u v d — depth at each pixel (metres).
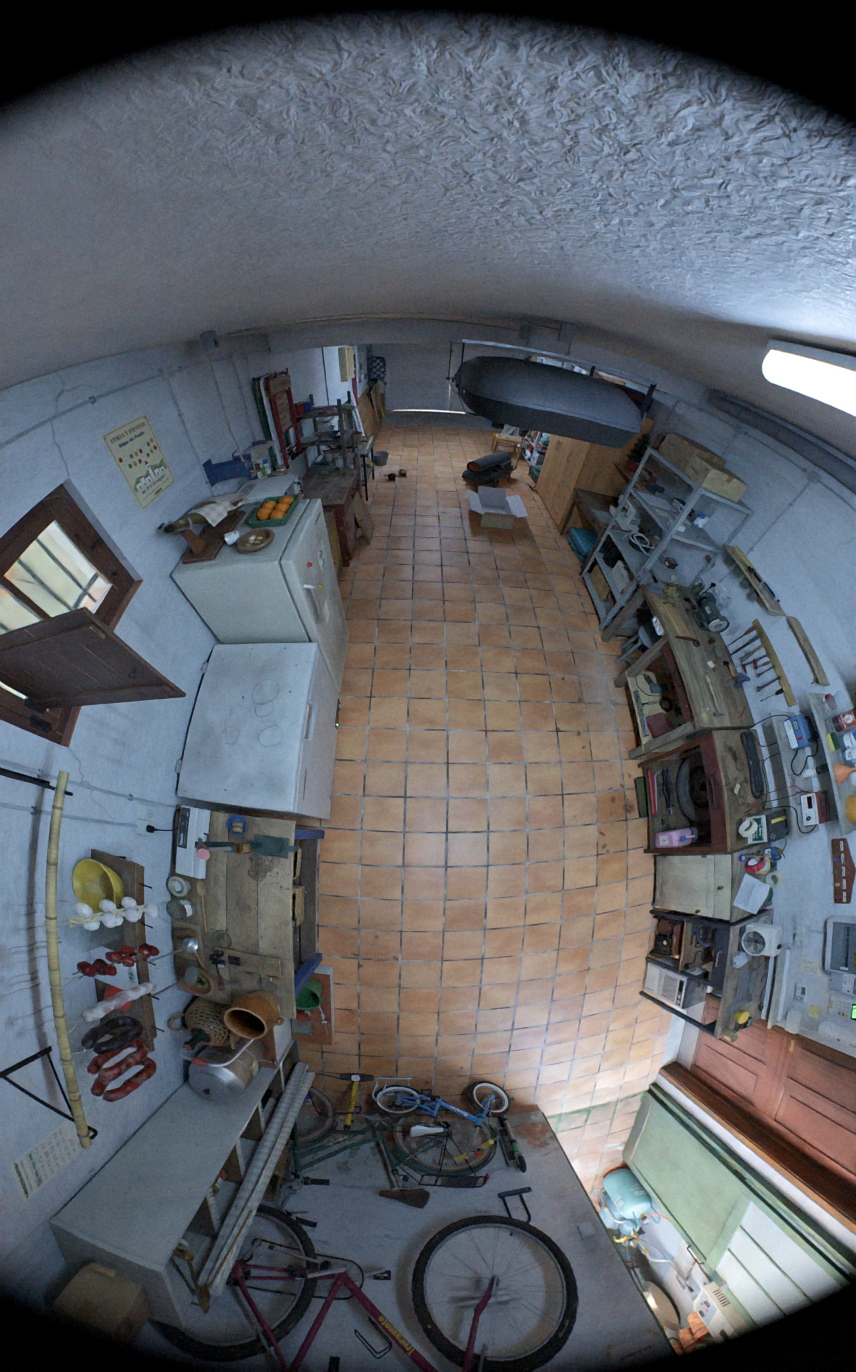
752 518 1.298
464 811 2.184
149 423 0.739
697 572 2.013
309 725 1.653
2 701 0.531
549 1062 1.199
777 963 0.758
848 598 0.786
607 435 0.855
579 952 1.682
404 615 2.870
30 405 0.284
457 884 1.962
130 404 0.600
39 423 0.337
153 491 0.955
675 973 1.256
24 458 0.363
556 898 1.894
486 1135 0.683
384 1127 0.740
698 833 1.744
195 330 0.462
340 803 2.193
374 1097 0.979
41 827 0.596
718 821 1.359
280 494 1.532
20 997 0.273
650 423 1.847
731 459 1.252
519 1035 1.361
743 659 1.623
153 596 1.177
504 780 2.278
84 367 0.343
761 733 1.484
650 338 0.407
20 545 0.496
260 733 1.496
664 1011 1.311
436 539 3.359
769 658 1.405
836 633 0.898
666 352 0.522
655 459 1.868
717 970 0.948
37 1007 0.298
